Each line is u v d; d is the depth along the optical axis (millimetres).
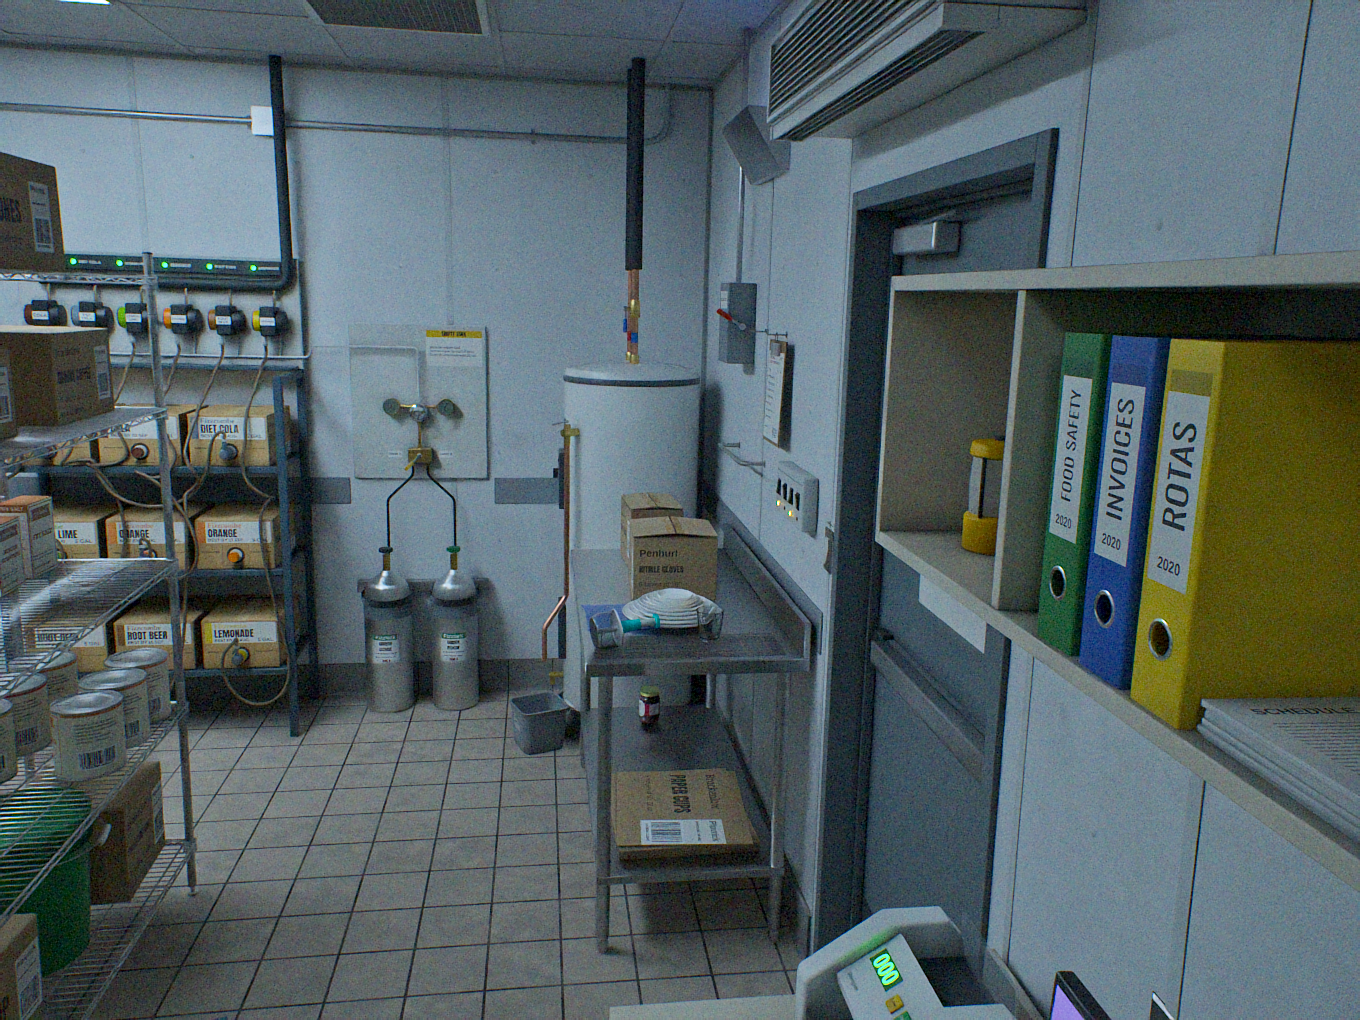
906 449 1507
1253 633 827
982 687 2070
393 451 4687
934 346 1483
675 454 4269
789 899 3186
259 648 4354
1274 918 1114
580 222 4623
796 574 3128
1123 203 1387
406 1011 2769
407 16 3482
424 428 4685
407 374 4630
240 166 4399
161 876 3049
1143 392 876
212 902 3239
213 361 4472
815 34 2070
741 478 3973
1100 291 1085
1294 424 797
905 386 1488
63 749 2646
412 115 4448
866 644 2706
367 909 3212
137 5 3564
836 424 2697
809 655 2888
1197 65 1237
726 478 4291
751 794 3479
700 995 2853
